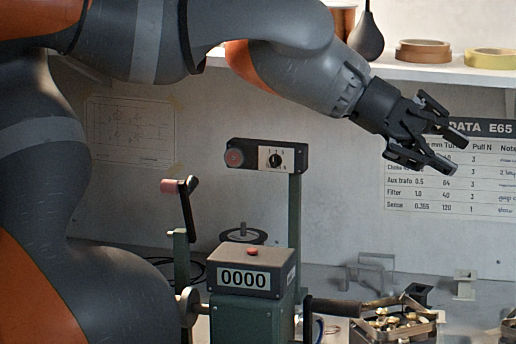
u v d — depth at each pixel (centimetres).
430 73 151.0
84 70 166.6
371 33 154.1
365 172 179.4
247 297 120.1
